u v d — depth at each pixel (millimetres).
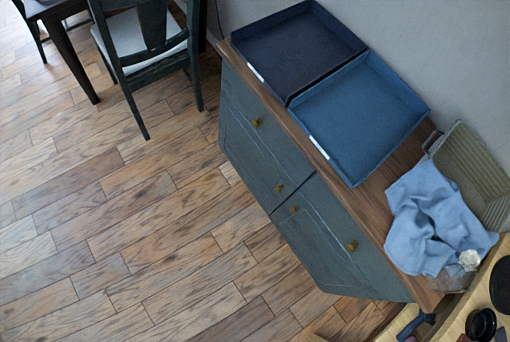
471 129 583
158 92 1704
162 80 1755
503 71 457
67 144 1498
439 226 488
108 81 1747
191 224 1280
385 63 740
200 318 1031
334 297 1063
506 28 420
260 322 1018
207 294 1094
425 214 546
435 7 565
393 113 705
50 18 1077
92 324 986
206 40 1945
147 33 1002
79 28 2025
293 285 1109
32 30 1593
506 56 440
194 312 1047
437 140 620
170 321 1020
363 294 686
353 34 803
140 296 1079
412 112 706
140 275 1135
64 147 1487
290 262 1171
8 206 1271
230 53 822
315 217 777
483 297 434
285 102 701
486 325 384
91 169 1422
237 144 1128
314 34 867
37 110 1619
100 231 1242
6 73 1784
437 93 653
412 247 493
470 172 573
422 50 649
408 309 754
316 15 910
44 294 1040
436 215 493
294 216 926
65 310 1009
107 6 799
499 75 470
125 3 810
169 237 1242
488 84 503
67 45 1228
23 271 1089
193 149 1502
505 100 471
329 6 893
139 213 1303
